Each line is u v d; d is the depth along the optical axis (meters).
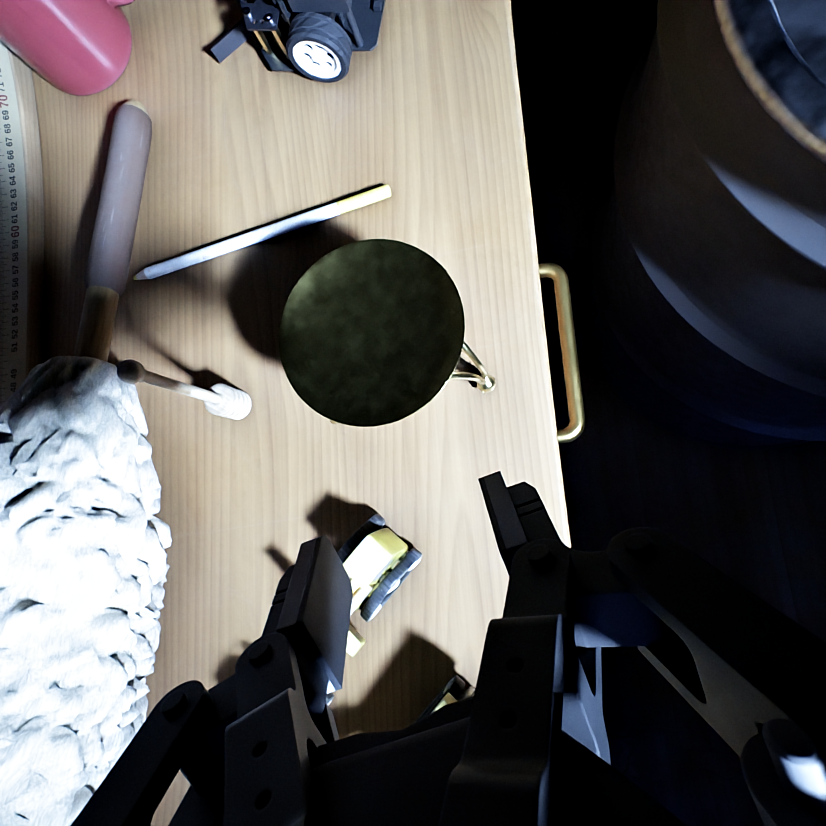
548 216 1.287
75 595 0.281
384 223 0.377
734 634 0.083
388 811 0.080
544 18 1.362
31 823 0.259
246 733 0.095
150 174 0.424
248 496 0.368
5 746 0.253
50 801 0.261
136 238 0.418
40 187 0.439
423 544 0.339
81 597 0.281
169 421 0.389
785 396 0.707
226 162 0.411
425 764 0.084
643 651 0.112
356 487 0.354
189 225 0.409
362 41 0.389
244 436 0.375
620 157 0.696
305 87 0.406
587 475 1.184
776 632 0.081
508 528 0.127
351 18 0.370
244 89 0.417
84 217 0.430
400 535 0.343
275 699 0.100
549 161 1.306
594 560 0.114
